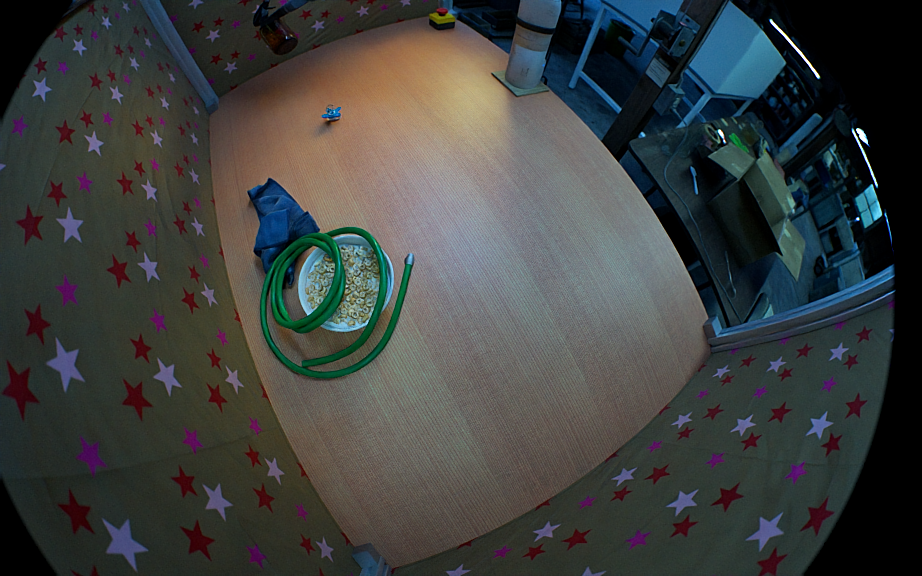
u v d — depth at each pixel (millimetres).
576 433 496
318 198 605
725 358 445
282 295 531
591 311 548
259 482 339
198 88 605
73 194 147
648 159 792
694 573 110
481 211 595
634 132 838
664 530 208
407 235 583
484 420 506
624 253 577
